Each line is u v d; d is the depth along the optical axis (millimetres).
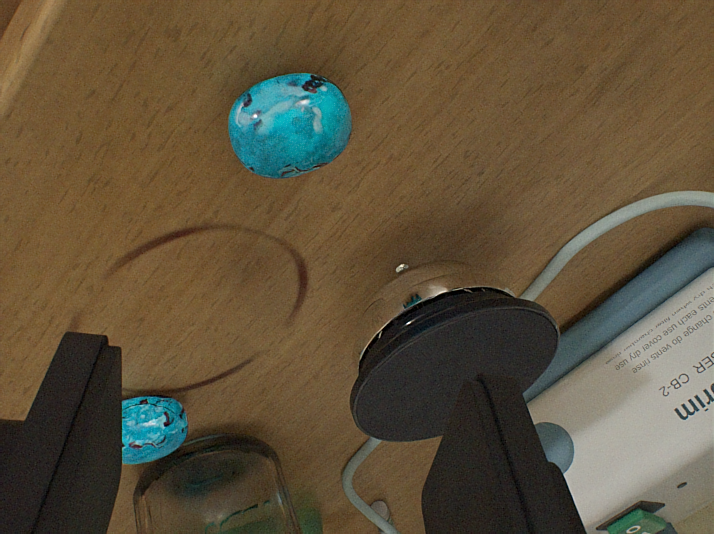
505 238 307
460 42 219
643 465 335
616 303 365
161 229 235
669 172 313
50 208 213
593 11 229
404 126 238
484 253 311
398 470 465
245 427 353
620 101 266
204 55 193
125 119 199
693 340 334
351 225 266
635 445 339
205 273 258
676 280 349
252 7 187
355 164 243
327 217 258
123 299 253
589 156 285
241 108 193
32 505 68
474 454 94
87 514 83
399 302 245
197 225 239
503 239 308
